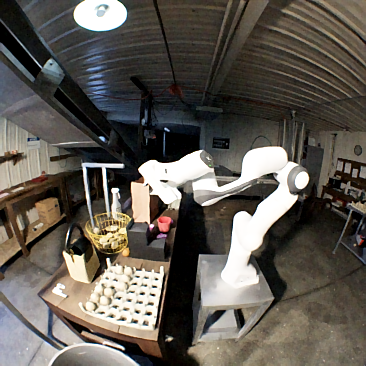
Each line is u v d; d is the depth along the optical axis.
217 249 2.002
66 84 0.479
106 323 0.383
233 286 0.672
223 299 0.596
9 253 0.886
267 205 0.600
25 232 1.384
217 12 0.600
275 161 0.513
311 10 0.297
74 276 0.532
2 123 0.936
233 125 4.005
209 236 2.322
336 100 1.350
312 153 3.676
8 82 0.205
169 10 0.601
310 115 2.454
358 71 0.551
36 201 1.730
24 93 0.301
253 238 0.544
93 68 1.333
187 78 1.858
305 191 2.737
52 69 0.358
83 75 1.447
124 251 0.788
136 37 0.901
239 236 0.600
